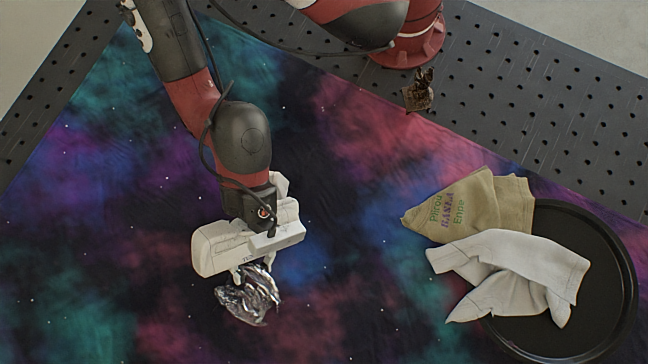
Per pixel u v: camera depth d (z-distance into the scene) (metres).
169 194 0.965
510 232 0.903
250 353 0.892
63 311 0.915
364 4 0.629
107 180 0.974
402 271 0.923
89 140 0.994
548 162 0.970
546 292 0.882
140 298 0.918
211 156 0.982
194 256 0.712
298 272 0.925
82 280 0.928
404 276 0.919
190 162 0.980
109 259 0.936
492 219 0.906
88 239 0.946
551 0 2.087
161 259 0.935
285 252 0.934
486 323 0.879
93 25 1.057
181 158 0.982
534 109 0.997
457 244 0.899
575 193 0.954
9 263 0.937
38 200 0.966
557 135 0.983
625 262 0.903
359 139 0.986
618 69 1.018
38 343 0.902
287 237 0.660
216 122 0.650
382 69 1.036
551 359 0.877
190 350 0.895
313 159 0.970
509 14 2.075
